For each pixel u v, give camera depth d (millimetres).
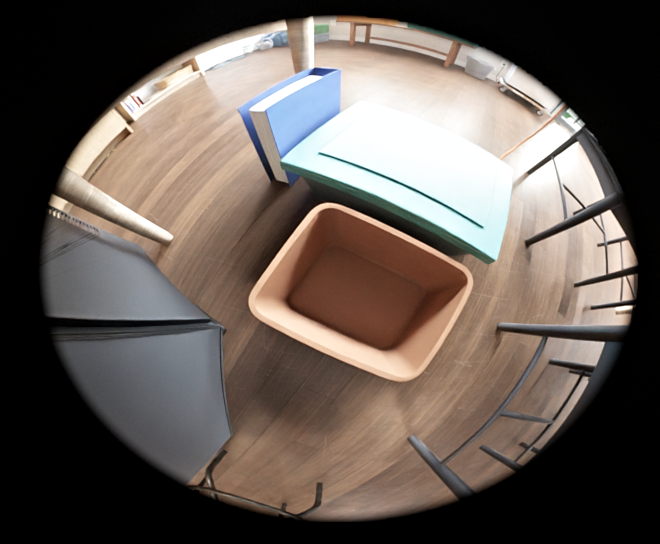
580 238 584
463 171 396
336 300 521
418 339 418
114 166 647
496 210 383
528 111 846
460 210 375
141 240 550
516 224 576
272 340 503
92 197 203
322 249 540
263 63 866
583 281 477
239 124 651
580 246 575
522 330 394
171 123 692
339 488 375
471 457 396
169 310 358
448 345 503
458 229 371
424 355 359
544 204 604
